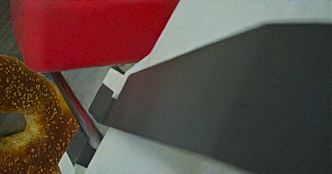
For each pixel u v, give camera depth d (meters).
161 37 0.087
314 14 0.055
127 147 0.076
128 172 0.072
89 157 0.123
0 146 0.274
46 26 0.147
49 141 0.289
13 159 0.275
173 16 0.087
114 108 0.088
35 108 0.281
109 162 0.079
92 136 0.114
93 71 0.323
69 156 0.129
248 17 0.063
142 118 0.059
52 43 0.150
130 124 0.065
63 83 0.152
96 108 0.128
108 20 0.155
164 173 0.063
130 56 0.162
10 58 0.271
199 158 0.058
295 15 0.057
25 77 0.272
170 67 0.058
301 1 0.057
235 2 0.068
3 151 0.273
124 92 0.086
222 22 0.069
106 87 0.129
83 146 0.123
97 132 0.116
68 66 0.155
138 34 0.161
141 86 0.072
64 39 0.151
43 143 0.287
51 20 0.147
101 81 0.328
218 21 0.070
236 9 0.067
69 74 0.314
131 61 0.164
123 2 0.156
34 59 0.151
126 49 0.161
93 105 0.132
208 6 0.075
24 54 0.154
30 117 0.287
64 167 0.128
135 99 0.071
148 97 0.062
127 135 0.078
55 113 0.289
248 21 0.063
